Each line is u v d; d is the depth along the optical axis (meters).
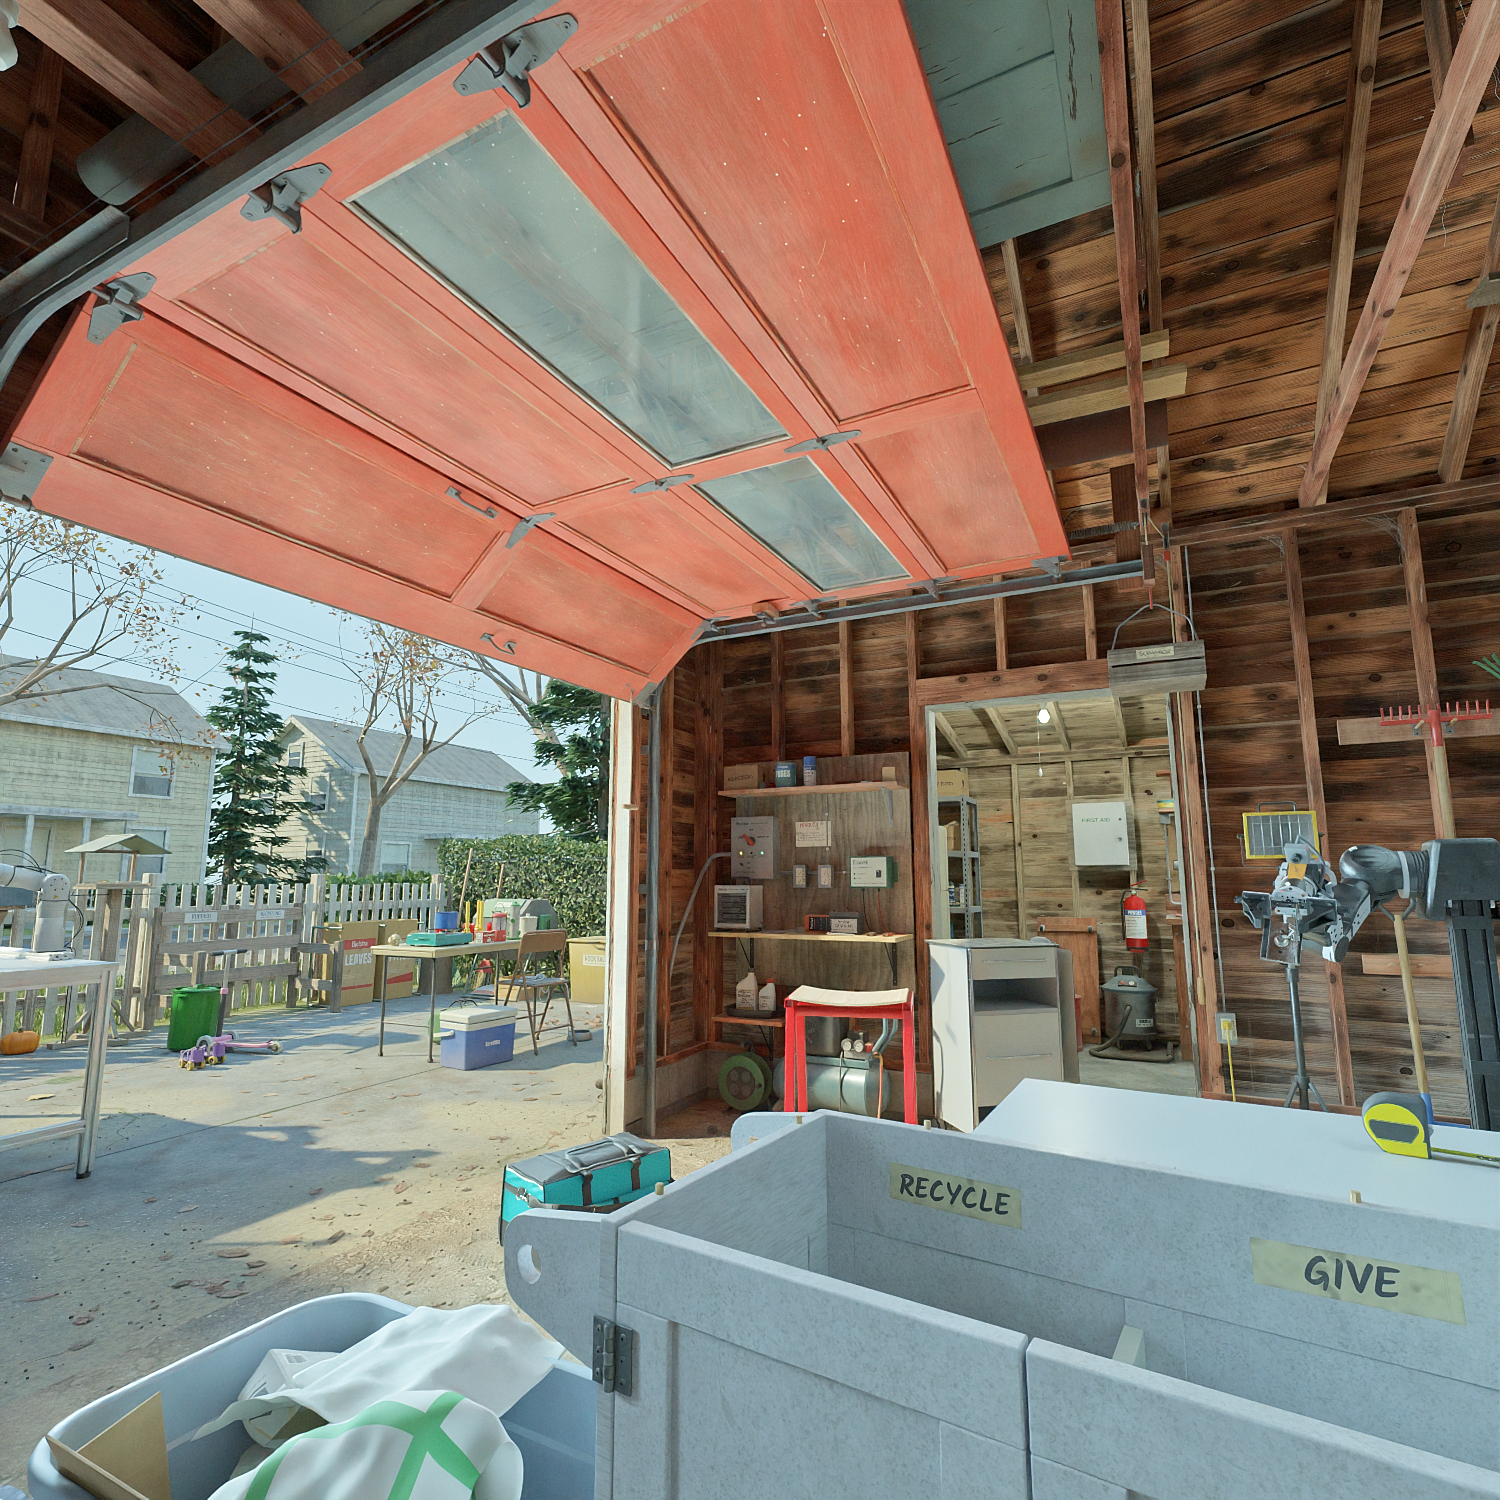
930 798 4.053
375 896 8.539
